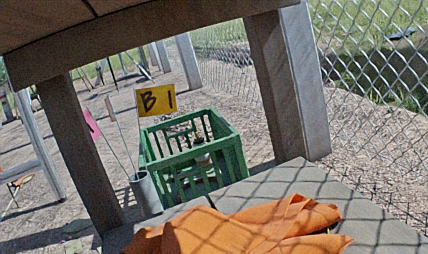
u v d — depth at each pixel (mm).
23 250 981
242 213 452
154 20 442
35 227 1137
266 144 1340
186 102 2487
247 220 439
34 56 403
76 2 261
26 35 324
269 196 515
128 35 436
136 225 535
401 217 679
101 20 420
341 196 454
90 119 617
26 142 2882
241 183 582
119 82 5458
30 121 1191
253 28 540
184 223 403
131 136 2010
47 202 1350
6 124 5167
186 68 2817
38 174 1789
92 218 528
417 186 762
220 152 1323
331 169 1003
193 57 2812
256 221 430
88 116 614
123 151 1766
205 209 434
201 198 569
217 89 2637
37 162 1234
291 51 968
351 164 992
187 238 370
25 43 386
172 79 3908
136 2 407
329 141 1087
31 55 401
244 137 1482
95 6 323
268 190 534
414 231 330
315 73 1009
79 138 492
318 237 352
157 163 881
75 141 491
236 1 468
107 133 2259
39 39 402
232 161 1136
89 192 516
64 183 1530
